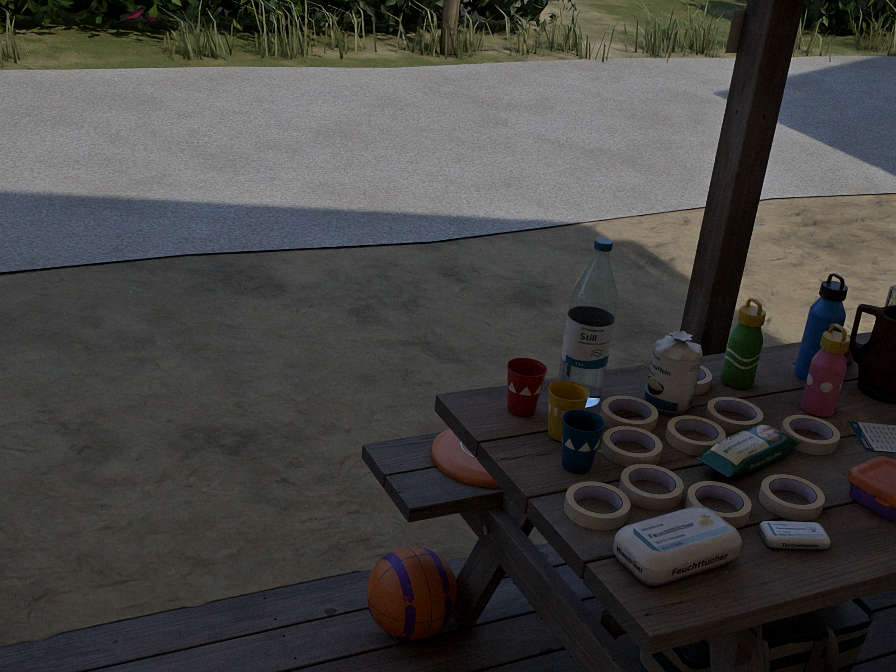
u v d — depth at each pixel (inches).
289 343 158.26
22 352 148.65
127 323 158.67
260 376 149.32
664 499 76.73
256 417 140.27
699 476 81.39
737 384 93.47
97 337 154.22
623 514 74.58
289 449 134.76
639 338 170.64
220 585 112.09
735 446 81.48
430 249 193.11
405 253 190.56
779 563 73.14
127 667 100.97
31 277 168.80
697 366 87.39
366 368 154.06
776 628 101.58
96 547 115.46
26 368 145.14
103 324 157.70
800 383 95.77
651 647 66.19
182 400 142.13
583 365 86.53
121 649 102.88
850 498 80.76
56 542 115.63
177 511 121.98
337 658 104.71
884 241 218.83
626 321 175.50
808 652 92.65
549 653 108.39
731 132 109.67
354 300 172.45
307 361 154.15
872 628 115.77
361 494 128.02
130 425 136.07
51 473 125.83
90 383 143.59
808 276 199.16
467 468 99.49
